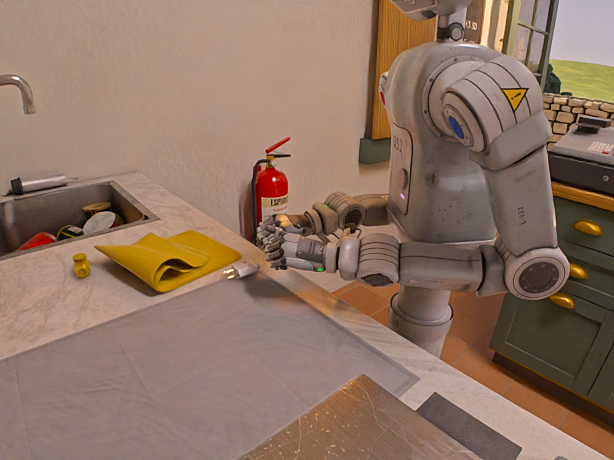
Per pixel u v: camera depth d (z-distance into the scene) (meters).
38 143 0.977
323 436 0.199
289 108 1.543
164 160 1.258
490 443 0.250
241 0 1.241
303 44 1.480
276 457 0.186
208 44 1.221
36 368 0.391
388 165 2.149
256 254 0.678
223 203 1.481
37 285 0.551
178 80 1.196
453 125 0.391
